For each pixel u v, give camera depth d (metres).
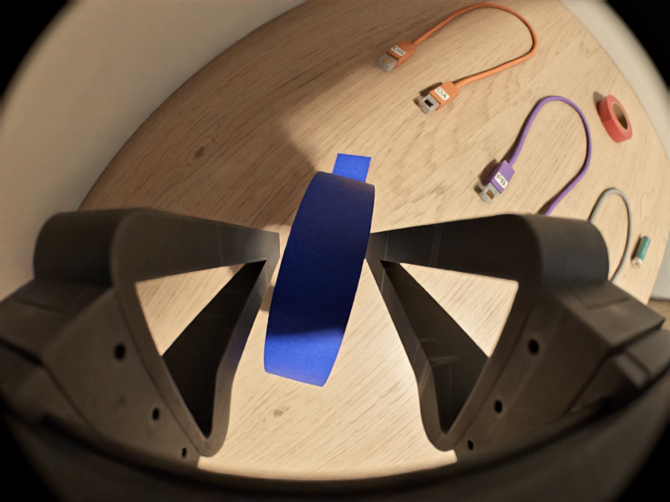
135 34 0.099
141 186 0.170
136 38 0.102
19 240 0.117
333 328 0.077
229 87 0.172
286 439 0.172
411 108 0.175
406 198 0.175
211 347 0.053
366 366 0.174
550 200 0.179
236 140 0.172
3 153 0.068
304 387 0.173
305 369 0.085
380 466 0.174
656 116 0.175
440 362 0.052
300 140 0.173
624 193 0.183
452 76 0.177
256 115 0.172
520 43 0.180
